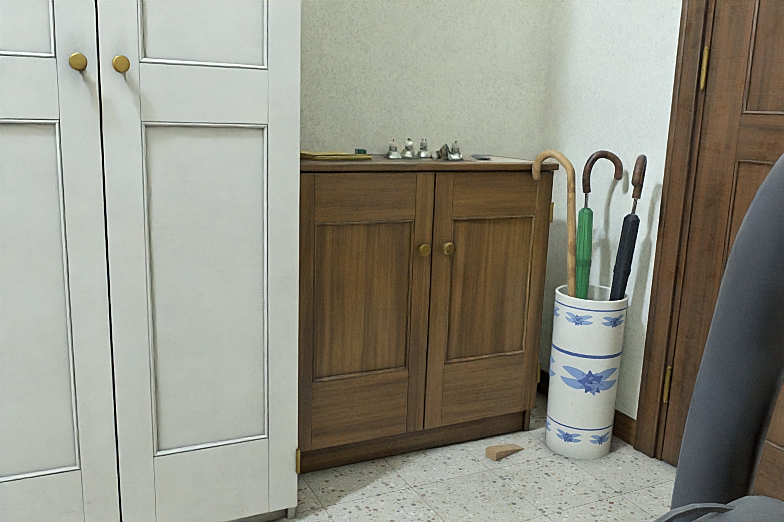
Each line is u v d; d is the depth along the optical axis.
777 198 0.303
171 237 1.445
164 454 1.521
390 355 1.948
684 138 1.908
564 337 2.033
